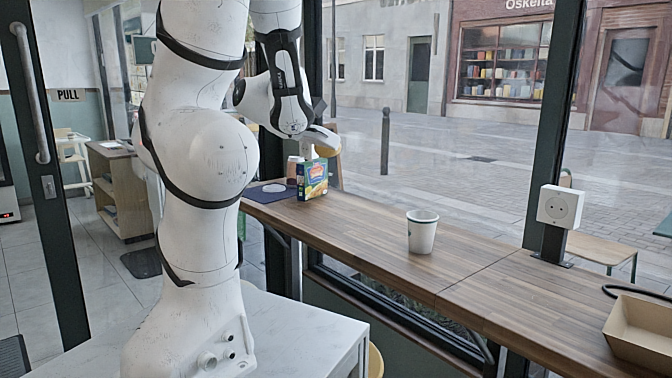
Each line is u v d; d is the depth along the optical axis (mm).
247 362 637
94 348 683
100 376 621
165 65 537
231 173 497
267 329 735
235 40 546
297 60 817
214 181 493
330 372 634
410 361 1552
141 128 562
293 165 1562
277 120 914
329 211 1341
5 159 3749
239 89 973
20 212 4222
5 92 4132
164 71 544
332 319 765
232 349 626
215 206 534
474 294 846
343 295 1778
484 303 814
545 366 693
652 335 716
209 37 520
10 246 3412
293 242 1772
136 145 594
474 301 821
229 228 595
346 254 1049
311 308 800
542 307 801
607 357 662
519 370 1232
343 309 1818
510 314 777
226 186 505
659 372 626
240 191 552
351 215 1305
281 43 780
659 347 685
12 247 3393
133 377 562
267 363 650
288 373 628
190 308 590
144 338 579
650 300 827
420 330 1513
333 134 1082
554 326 741
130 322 754
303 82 957
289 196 1487
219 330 602
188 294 591
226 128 492
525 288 871
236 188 520
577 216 930
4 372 1985
